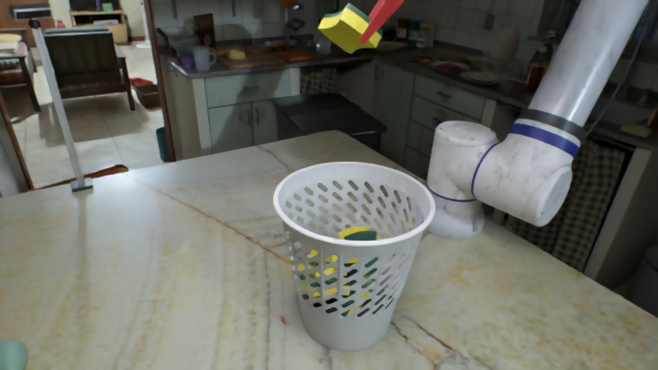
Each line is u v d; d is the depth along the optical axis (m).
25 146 3.576
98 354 0.805
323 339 0.826
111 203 1.277
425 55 2.884
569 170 0.974
